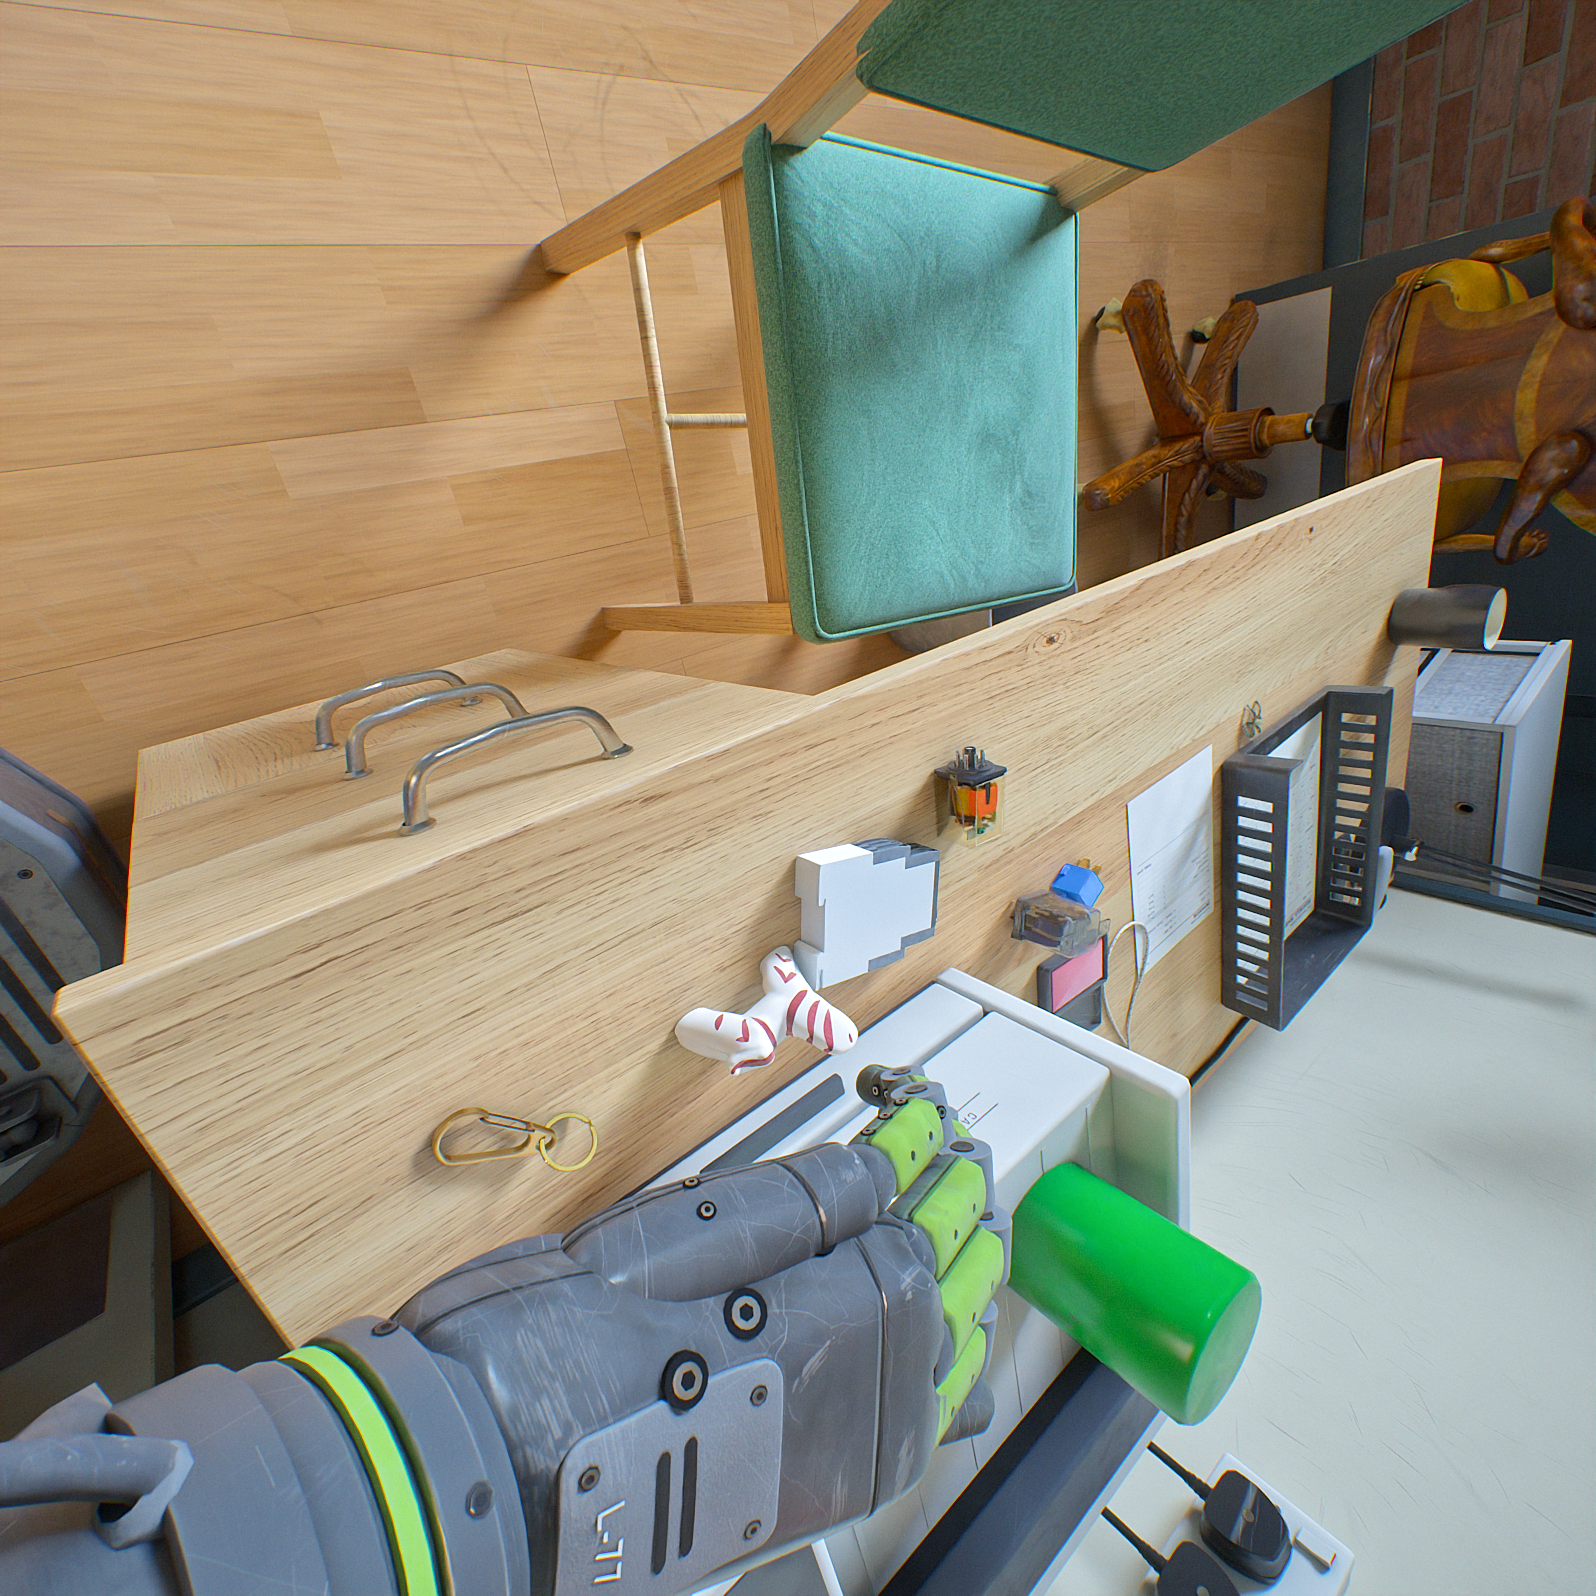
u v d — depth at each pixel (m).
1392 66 1.964
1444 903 1.210
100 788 0.854
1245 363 2.000
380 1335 0.124
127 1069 0.301
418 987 0.361
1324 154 2.098
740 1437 0.137
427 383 0.962
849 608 0.808
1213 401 1.753
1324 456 1.952
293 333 0.875
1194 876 0.818
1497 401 1.268
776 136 0.656
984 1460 0.473
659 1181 0.447
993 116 0.651
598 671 0.792
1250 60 0.633
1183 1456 0.637
